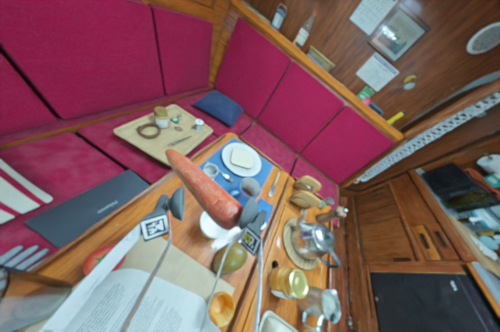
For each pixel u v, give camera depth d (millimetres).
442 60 1036
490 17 867
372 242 1468
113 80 706
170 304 295
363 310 1166
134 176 637
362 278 1316
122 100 799
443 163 1406
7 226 422
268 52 1139
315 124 1282
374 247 1422
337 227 1169
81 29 539
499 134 1144
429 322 865
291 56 1155
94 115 725
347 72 1292
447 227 1044
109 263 89
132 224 341
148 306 280
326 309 393
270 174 665
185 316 296
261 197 565
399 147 1151
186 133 852
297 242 478
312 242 438
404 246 1226
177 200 138
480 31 903
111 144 692
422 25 974
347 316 1213
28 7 434
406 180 1552
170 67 933
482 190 1149
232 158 579
